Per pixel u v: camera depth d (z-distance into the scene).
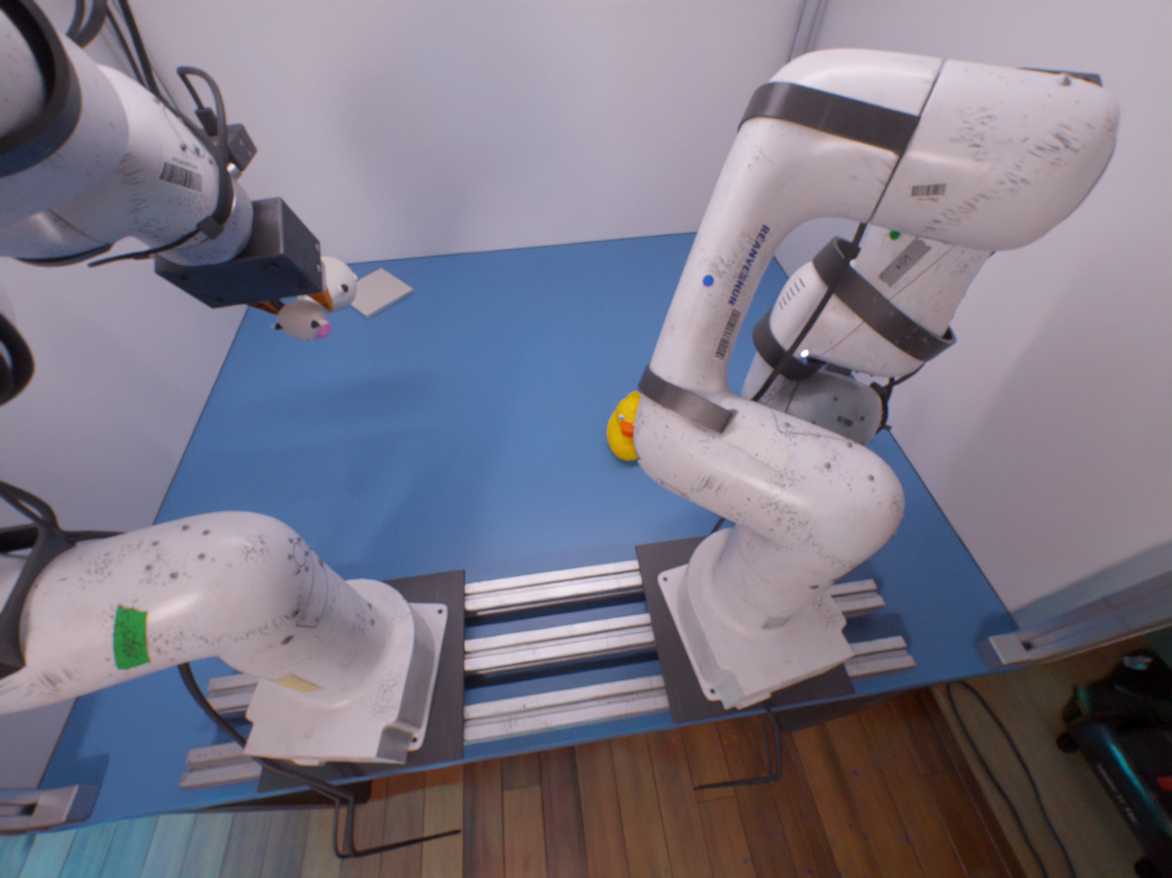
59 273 0.536
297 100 0.740
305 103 0.744
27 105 0.190
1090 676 0.988
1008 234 0.245
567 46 0.734
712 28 0.742
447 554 0.589
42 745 0.463
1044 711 0.952
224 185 0.329
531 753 1.064
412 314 0.864
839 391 0.426
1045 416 0.473
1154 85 0.364
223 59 0.690
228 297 0.422
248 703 0.468
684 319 0.293
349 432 0.704
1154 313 0.381
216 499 0.640
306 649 0.317
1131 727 0.825
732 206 0.273
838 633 0.422
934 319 0.355
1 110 0.181
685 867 0.948
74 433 0.531
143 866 0.960
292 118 0.757
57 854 0.973
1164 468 0.386
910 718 1.094
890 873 0.939
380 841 0.978
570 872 0.946
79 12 0.227
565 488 0.643
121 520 0.575
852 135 0.245
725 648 0.416
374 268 0.950
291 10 0.660
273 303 0.481
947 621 0.534
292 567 0.284
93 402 0.558
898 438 0.676
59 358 0.524
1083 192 0.226
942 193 0.243
